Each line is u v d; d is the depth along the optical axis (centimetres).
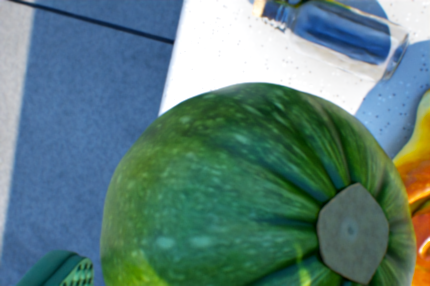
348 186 9.0
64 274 9.5
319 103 10.6
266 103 9.8
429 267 25.7
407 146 27.1
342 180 9.0
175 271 8.2
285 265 8.1
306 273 8.2
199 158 8.8
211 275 8.0
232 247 8.0
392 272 9.2
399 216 9.9
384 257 9.1
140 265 8.7
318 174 8.8
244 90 10.5
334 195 8.8
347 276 8.4
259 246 8.0
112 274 9.7
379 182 9.8
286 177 8.6
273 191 8.3
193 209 8.4
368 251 8.9
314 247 8.3
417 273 26.0
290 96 10.2
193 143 9.1
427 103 26.9
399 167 26.7
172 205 8.6
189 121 9.7
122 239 9.3
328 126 9.7
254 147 8.8
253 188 8.3
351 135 10.0
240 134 9.0
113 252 9.6
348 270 8.5
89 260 10.8
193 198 8.4
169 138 9.6
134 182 9.5
